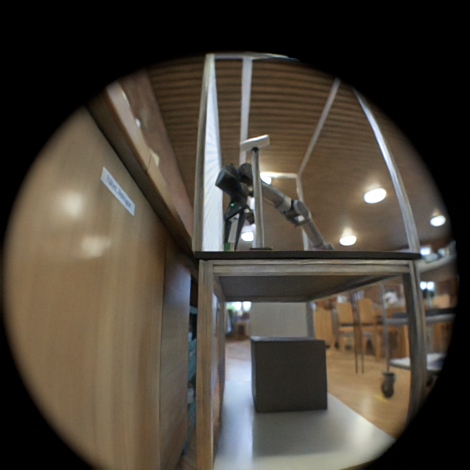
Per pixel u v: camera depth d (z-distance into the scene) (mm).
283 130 2337
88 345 246
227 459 474
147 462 387
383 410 1100
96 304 267
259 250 490
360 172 3003
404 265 492
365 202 3808
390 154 548
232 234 5429
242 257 487
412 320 477
